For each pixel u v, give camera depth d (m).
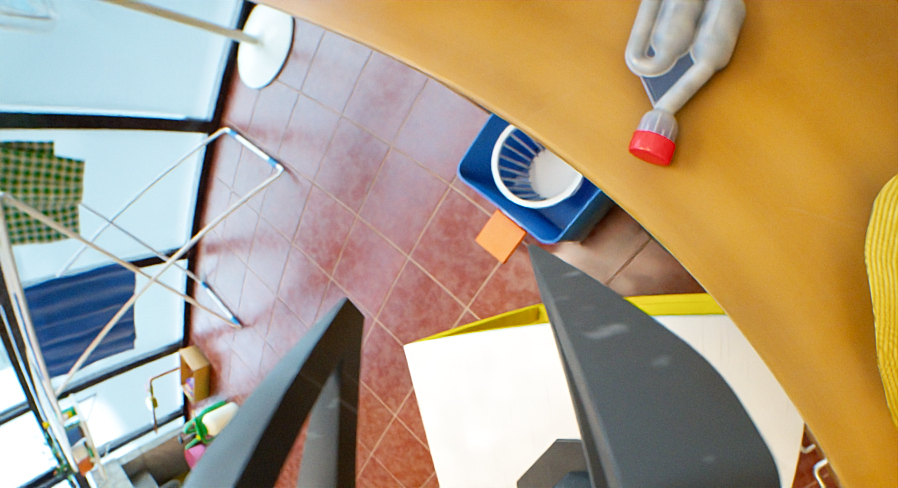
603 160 0.156
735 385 0.310
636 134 0.129
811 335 0.150
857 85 0.074
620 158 0.152
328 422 0.094
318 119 0.850
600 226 0.742
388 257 1.038
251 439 0.068
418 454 1.411
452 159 0.792
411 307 1.099
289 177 1.014
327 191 0.991
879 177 0.091
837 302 0.133
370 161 0.879
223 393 1.937
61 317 0.777
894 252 0.075
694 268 0.166
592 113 0.143
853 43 0.064
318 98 0.805
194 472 0.068
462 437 0.507
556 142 0.161
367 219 0.994
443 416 0.504
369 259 1.070
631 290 0.791
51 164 0.501
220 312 1.579
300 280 1.241
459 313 1.038
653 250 0.716
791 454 0.309
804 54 0.078
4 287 0.732
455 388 0.472
